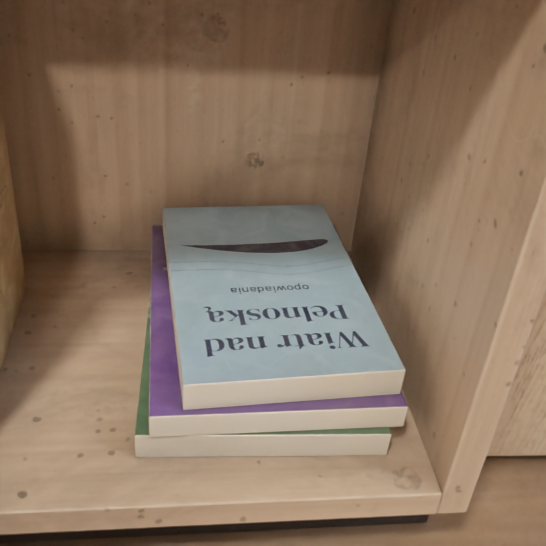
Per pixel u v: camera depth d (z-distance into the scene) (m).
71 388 0.442
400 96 0.469
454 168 0.379
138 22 0.478
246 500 0.381
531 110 0.297
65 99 0.502
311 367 0.395
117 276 0.546
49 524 0.373
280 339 0.414
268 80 0.511
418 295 0.435
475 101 0.352
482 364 0.344
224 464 0.401
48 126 0.512
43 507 0.368
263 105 0.521
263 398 0.392
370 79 0.519
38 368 0.454
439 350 0.400
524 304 0.323
